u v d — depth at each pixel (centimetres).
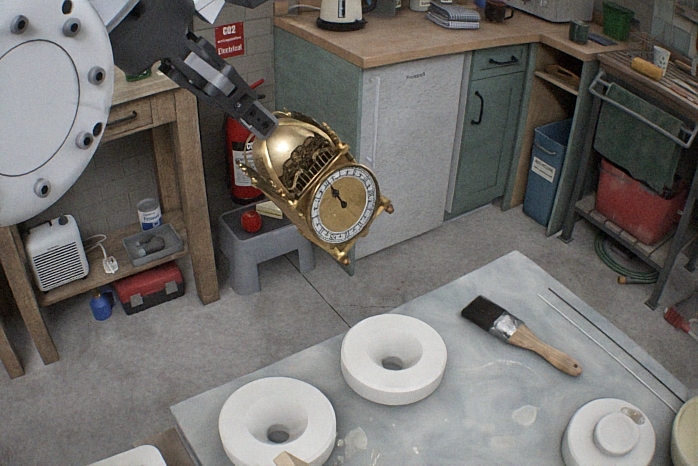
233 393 74.0
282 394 74.1
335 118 201.9
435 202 241.3
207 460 70.0
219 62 41.8
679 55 208.5
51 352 183.0
